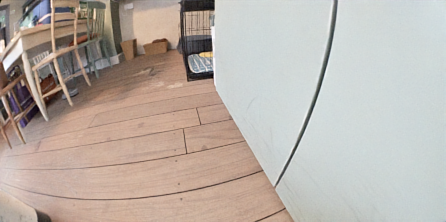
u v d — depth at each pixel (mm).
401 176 51
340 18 86
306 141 165
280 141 223
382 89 69
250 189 359
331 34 106
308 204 165
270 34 192
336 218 113
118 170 363
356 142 98
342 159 114
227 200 331
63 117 554
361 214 82
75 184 265
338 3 81
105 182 314
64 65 1123
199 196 336
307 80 148
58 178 247
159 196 321
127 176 352
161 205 300
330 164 130
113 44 1456
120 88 882
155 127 553
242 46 291
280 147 225
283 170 229
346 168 109
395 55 51
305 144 168
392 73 58
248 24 245
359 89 90
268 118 248
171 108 672
